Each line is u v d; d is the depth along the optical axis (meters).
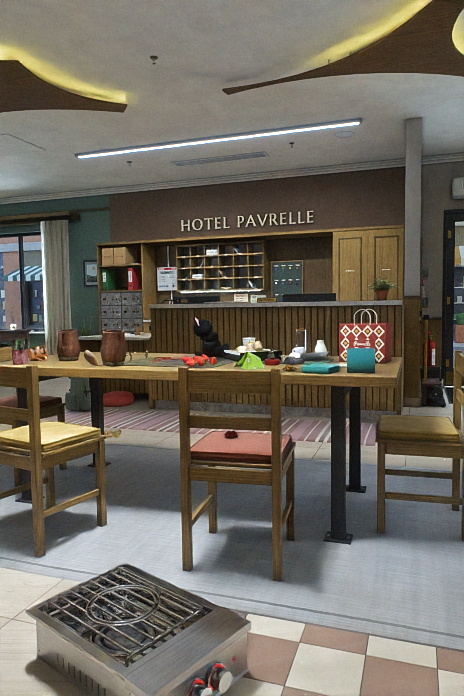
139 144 6.030
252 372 1.997
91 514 2.720
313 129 5.503
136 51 3.855
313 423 4.781
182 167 7.035
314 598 1.908
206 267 7.483
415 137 5.307
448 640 1.659
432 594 1.924
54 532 2.505
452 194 6.482
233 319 5.217
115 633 1.615
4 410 2.310
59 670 1.538
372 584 1.999
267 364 2.672
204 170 7.203
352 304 4.794
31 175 7.344
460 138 5.970
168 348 5.468
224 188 7.603
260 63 4.071
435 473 2.721
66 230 8.303
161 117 5.190
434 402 5.562
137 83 4.402
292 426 4.668
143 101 4.784
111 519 2.652
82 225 8.403
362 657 1.592
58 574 2.107
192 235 7.815
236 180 7.515
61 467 3.487
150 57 3.939
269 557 2.226
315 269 7.251
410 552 2.253
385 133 5.762
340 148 6.286
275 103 4.873
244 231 7.555
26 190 8.254
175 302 5.762
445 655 1.596
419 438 2.380
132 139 5.849
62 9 3.305
